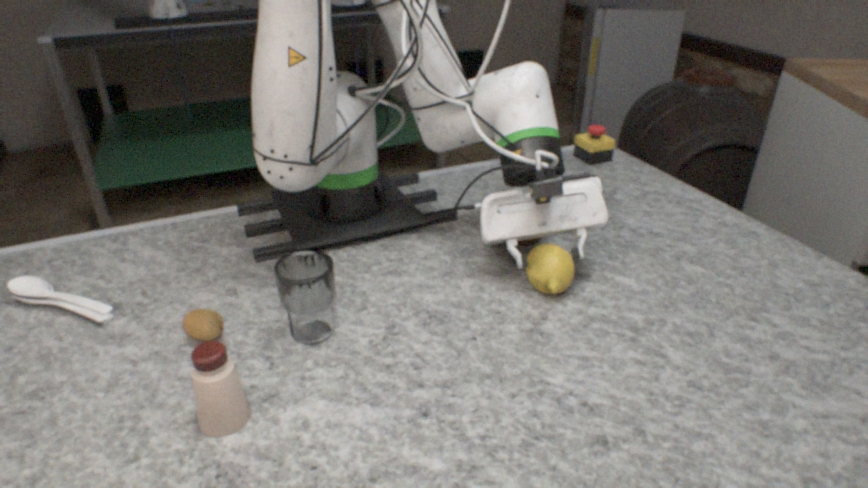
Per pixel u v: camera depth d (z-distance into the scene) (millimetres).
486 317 894
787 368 793
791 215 1736
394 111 3575
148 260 1037
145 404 740
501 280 980
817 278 982
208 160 2913
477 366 800
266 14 776
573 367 798
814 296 938
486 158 3536
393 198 1189
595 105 3300
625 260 1033
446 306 918
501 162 955
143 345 838
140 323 882
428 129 995
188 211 2946
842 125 1505
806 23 2899
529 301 929
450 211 1152
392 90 4428
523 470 654
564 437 694
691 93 2517
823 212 1576
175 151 3020
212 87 3928
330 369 795
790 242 1086
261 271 1005
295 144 849
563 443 686
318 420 717
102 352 825
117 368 797
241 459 667
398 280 981
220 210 1210
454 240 1095
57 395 753
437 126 984
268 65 799
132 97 3769
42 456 669
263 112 833
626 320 886
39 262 1032
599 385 768
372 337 853
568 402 742
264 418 720
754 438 690
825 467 654
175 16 2400
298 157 860
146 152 3010
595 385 768
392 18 921
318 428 706
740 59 3273
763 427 705
